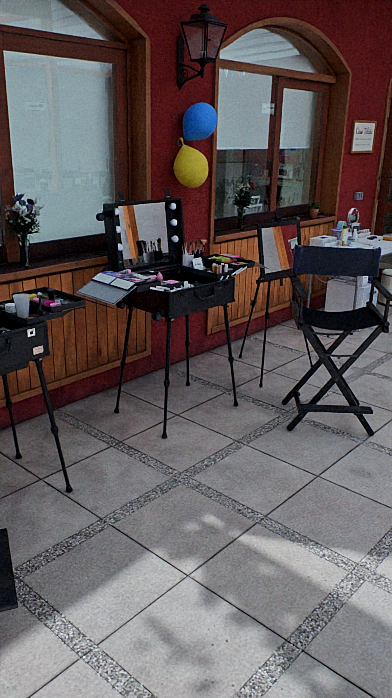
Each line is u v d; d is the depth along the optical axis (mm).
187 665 2107
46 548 2673
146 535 2775
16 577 2498
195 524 2861
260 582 2504
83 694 1992
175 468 3327
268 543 2741
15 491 3088
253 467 3356
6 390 3161
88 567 2566
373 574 2566
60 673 2072
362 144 6191
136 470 3300
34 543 2704
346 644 2209
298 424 3860
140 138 4001
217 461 3411
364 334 5614
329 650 2182
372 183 6603
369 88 6038
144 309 3572
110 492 3096
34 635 2217
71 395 4061
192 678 2058
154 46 3851
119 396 3918
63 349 3891
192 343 4911
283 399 4118
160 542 2731
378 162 6578
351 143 6017
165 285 3377
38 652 2146
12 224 3430
